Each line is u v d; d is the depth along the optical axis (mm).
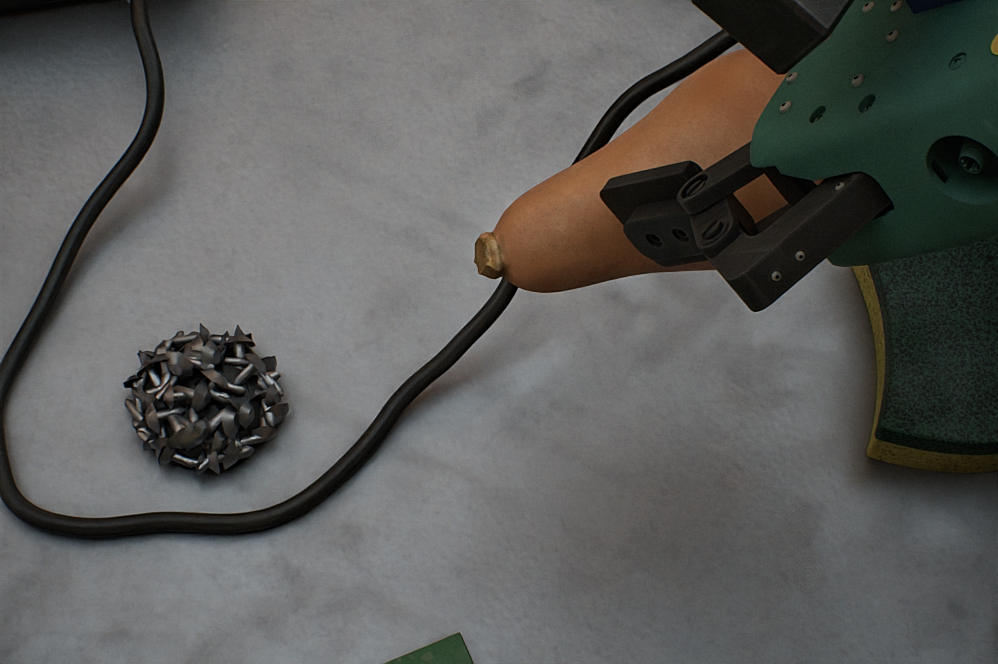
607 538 795
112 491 798
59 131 860
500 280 837
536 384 819
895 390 791
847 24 610
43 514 786
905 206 577
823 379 822
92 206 829
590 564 790
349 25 883
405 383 806
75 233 827
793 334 830
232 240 842
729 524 798
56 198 848
